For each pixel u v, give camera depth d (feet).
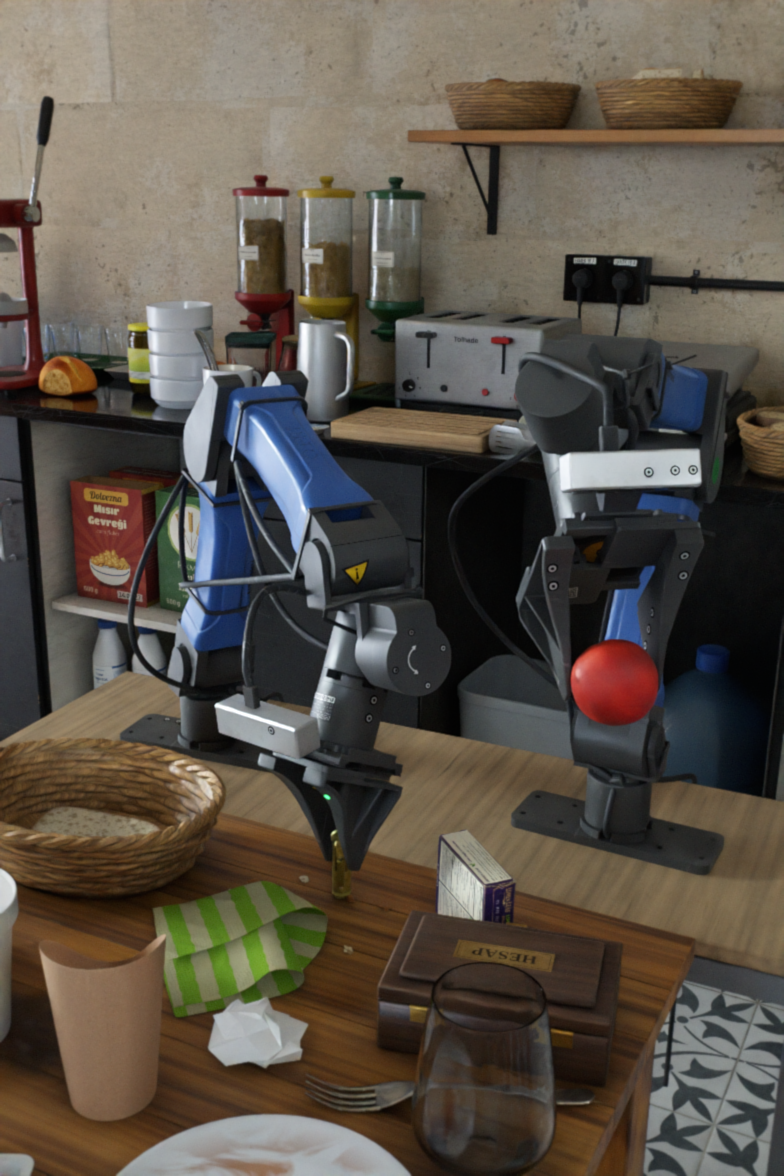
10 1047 2.890
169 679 4.265
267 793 4.312
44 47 10.095
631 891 3.749
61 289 10.673
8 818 3.824
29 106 10.318
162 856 3.425
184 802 3.795
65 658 9.620
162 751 3.849
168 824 3.823
